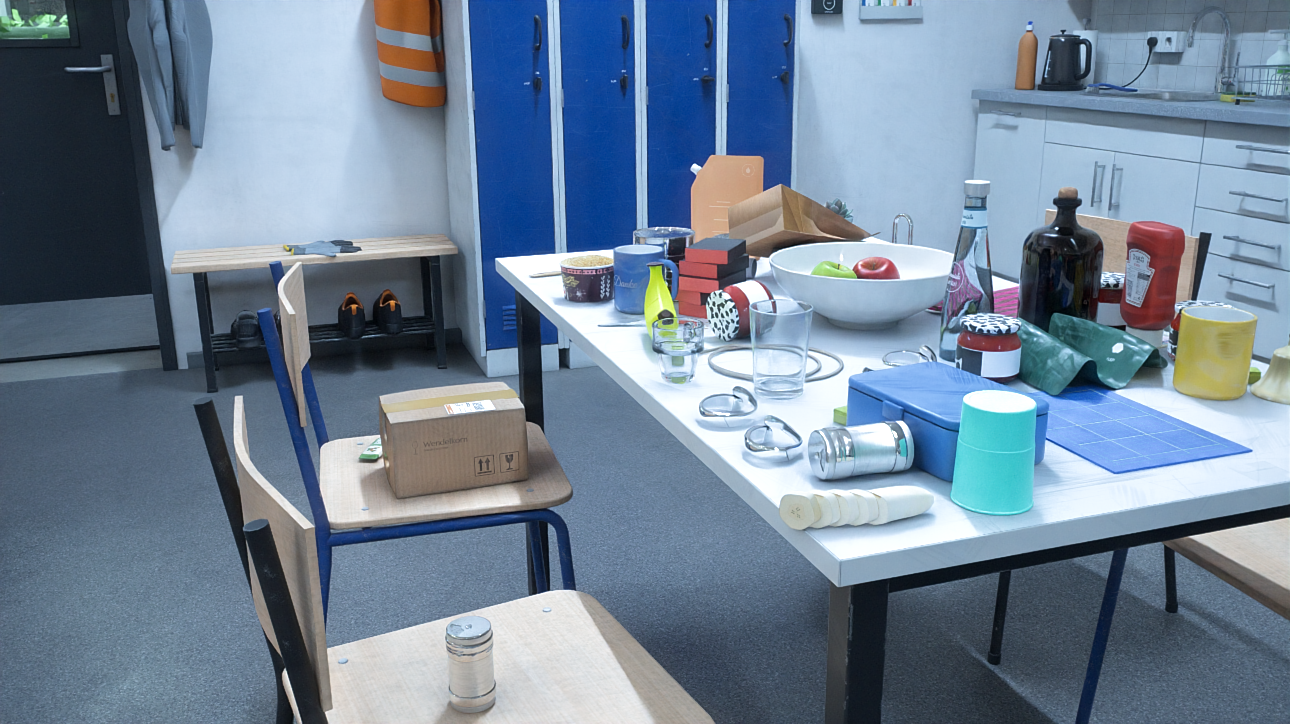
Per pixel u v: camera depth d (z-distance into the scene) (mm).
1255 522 1155
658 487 2993
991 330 1366
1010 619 2310
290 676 943
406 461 1778
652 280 1647
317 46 3951
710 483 3016
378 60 4030
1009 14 4820
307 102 3989
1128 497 1064
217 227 4002
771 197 1914
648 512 2839
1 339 4154
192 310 4049
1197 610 2338
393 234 4212
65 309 4198
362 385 3881
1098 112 4156
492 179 3766
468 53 3634
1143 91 4544
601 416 3546
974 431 1022
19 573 2550
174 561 2601
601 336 1641
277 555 914
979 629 2273
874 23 4625
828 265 1682
